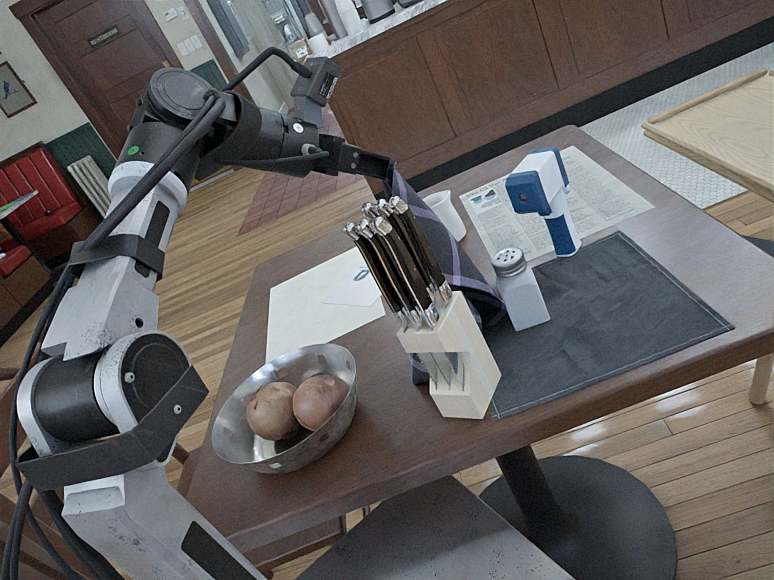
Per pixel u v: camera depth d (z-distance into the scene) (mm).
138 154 446
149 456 346
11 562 393
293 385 818
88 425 360
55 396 362
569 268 796
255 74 7090
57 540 934
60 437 375
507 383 663
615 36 2967
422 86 3039
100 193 5997
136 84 5813
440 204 968
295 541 998
